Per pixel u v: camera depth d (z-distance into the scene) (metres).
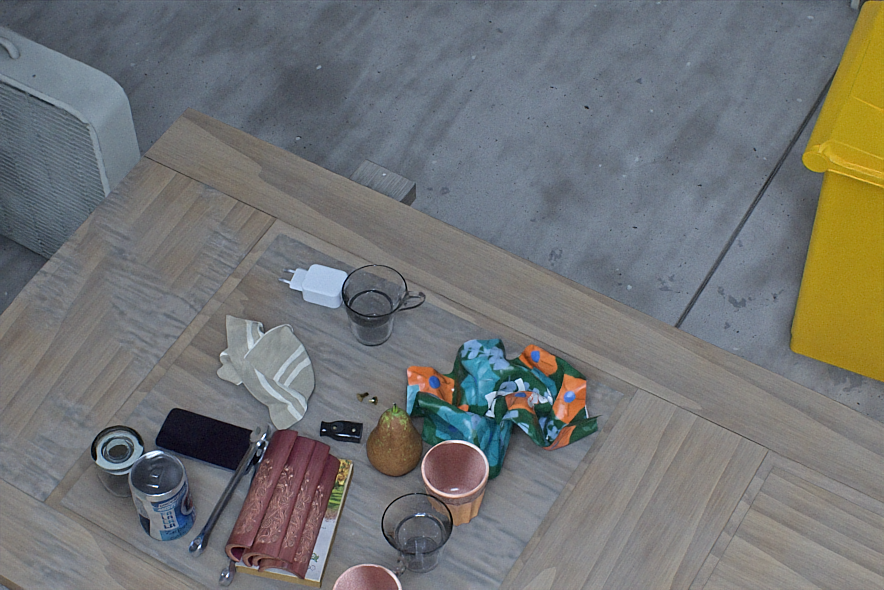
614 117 3.620
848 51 2.939
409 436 2.222
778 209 3.476
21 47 3.011
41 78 2.967
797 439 2.305
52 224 3.280
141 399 2.363
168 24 3.791
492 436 2.316
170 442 2.312
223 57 3.731
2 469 2.289
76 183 3.109
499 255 2.486
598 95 3.656
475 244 2.498
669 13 3.795
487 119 3.619
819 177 3.523
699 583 2.191
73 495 2.277
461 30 3.769
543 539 2.224
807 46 3.737
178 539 2.239
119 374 2.375
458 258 2.484
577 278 3.381
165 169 2.585
